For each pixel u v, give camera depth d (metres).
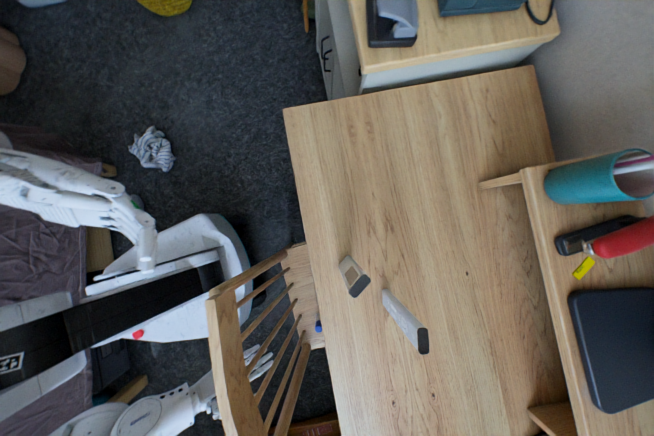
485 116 0.486
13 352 0.383
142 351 1.188
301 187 0.479
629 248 0.293
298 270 0.754
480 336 0.467
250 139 1.234
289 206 1.219
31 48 1.255
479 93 0.488
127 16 1.263
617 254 0.294
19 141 0.810
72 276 0.890
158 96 1.244
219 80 1.248
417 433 0.459
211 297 0.346
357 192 0.479
